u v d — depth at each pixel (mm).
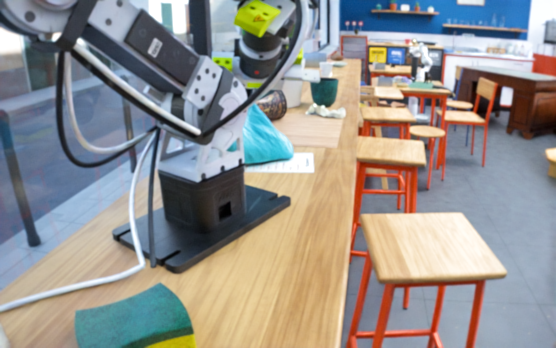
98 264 414
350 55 6712
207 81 411
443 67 5959
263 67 564
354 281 2048
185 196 451
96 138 5221
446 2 6043
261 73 578
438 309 1242
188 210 457
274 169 681
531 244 2287
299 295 368
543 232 2416
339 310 346
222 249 447
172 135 478
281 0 494
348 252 439
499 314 1725
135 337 277
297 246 451
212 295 369
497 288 1911
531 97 4344
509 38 6024
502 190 3086
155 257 396
